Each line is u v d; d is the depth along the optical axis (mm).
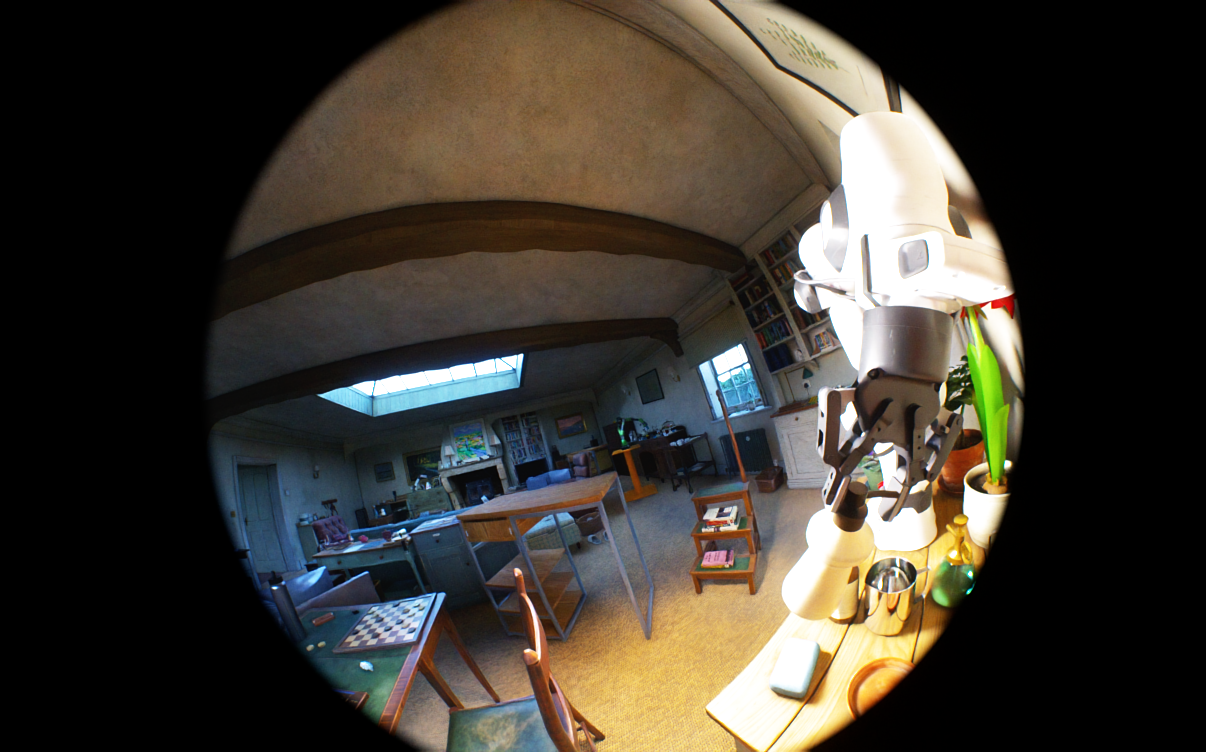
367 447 4507
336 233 609
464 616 1223
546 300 2278
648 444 4289
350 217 658
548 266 1806
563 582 1357
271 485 1445
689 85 613
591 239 1401
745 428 2907
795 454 1941
